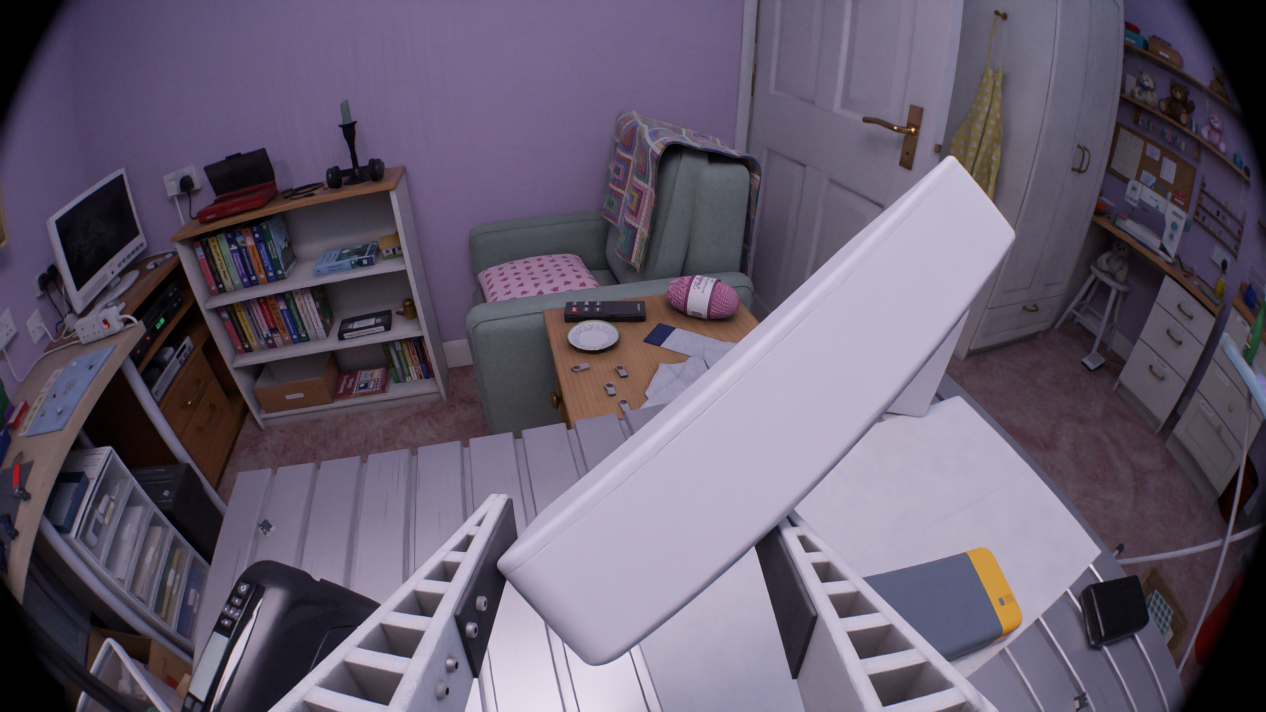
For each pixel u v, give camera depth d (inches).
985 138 57.35
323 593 7.53
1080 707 7.31
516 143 56.85
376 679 2.08
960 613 10.70
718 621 12.34
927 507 15.06
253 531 13.80
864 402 3.45
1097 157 54.55
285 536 13.83
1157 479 46.56
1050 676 8.86
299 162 49.58
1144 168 58.63
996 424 18.26
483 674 11.33
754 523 3.27
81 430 32.17
